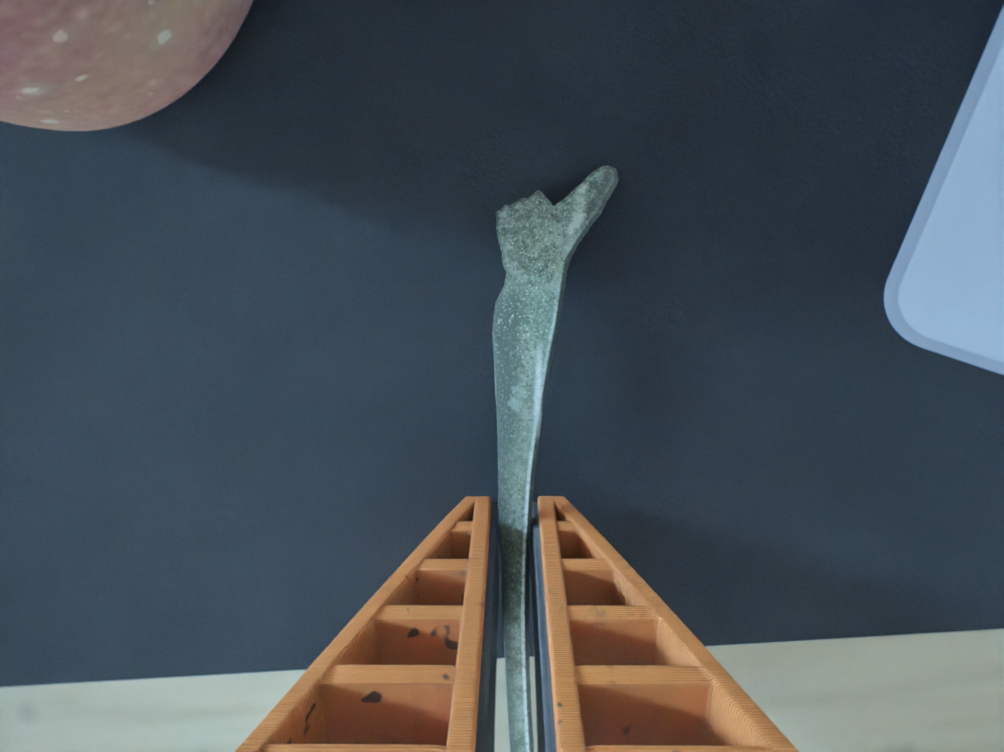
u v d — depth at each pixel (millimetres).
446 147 124
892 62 113
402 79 124
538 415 113
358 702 79
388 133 126
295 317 133
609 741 80
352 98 126
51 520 146
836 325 119
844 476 122
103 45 96
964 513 120
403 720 80
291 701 75
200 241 133
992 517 120
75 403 141
